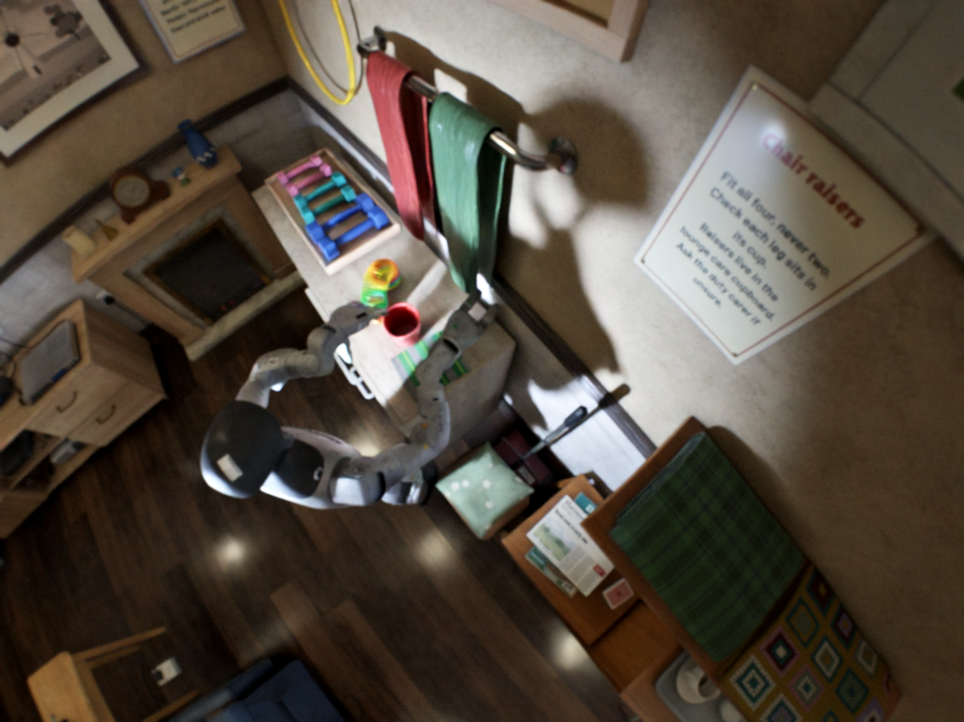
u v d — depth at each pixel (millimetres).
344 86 934
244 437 441
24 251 987
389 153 769
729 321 428
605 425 952
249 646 1374
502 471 1356
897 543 337
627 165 415
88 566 1418
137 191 1118
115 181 1025
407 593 1509
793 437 432
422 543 1589
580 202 529
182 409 1760
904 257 213
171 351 1878
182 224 1320
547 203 595
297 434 651
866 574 407
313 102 1212
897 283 229
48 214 993
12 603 1269
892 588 368
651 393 685
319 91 1131
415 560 1562
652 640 853
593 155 448
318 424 1764
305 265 1146
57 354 1145
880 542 363
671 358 575
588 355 807
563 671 1397
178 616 1388
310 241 1167
